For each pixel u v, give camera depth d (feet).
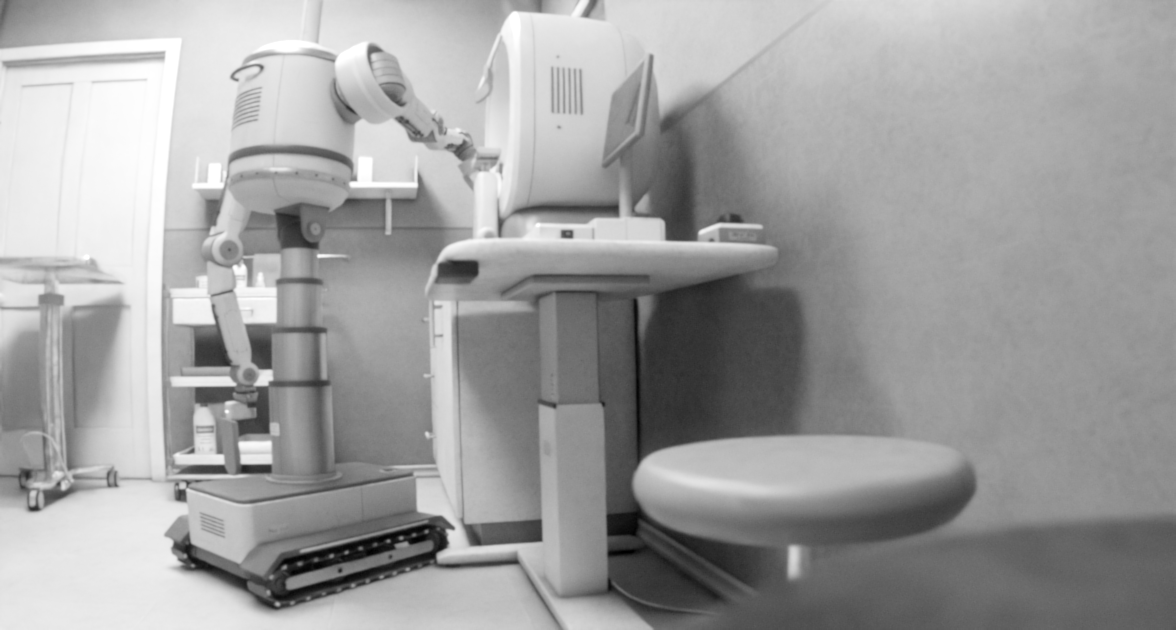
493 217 5.229
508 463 6.349
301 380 5.492
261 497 4.817
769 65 4.172
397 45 10.314
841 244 3.551
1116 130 1.938
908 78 2.956
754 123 4.403
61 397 7.788
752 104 4.414
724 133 4.826
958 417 2.732
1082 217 2.109
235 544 4.714
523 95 4.657
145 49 9.278
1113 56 1.907
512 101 4.713
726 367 4.886
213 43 9.592
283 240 5.617
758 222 4.409
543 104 4.686
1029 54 2.264
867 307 3.350
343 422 9.870
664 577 5.339
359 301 10.016
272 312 8.346
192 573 5.165
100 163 9.306
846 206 3.494
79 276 8.295
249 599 4.670
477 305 6.353
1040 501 2.282
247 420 6.217
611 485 6.578
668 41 5.757
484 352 6.348
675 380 5.791
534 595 4.985
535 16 4.850
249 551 4.679
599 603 4.418
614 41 4.892
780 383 4.177
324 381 5.604
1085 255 2.105
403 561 5.693
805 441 2.486
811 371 3.848
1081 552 0.601
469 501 6.242
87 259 7.107
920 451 2.106
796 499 1.729
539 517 6.393
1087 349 2.105
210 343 9.440
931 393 2.900
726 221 3.902
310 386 5.491
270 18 9.828
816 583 0.616
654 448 6.270
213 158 9.552
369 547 5.234
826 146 3.640
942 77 2.740
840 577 0.626
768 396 4.317
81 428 9.034
